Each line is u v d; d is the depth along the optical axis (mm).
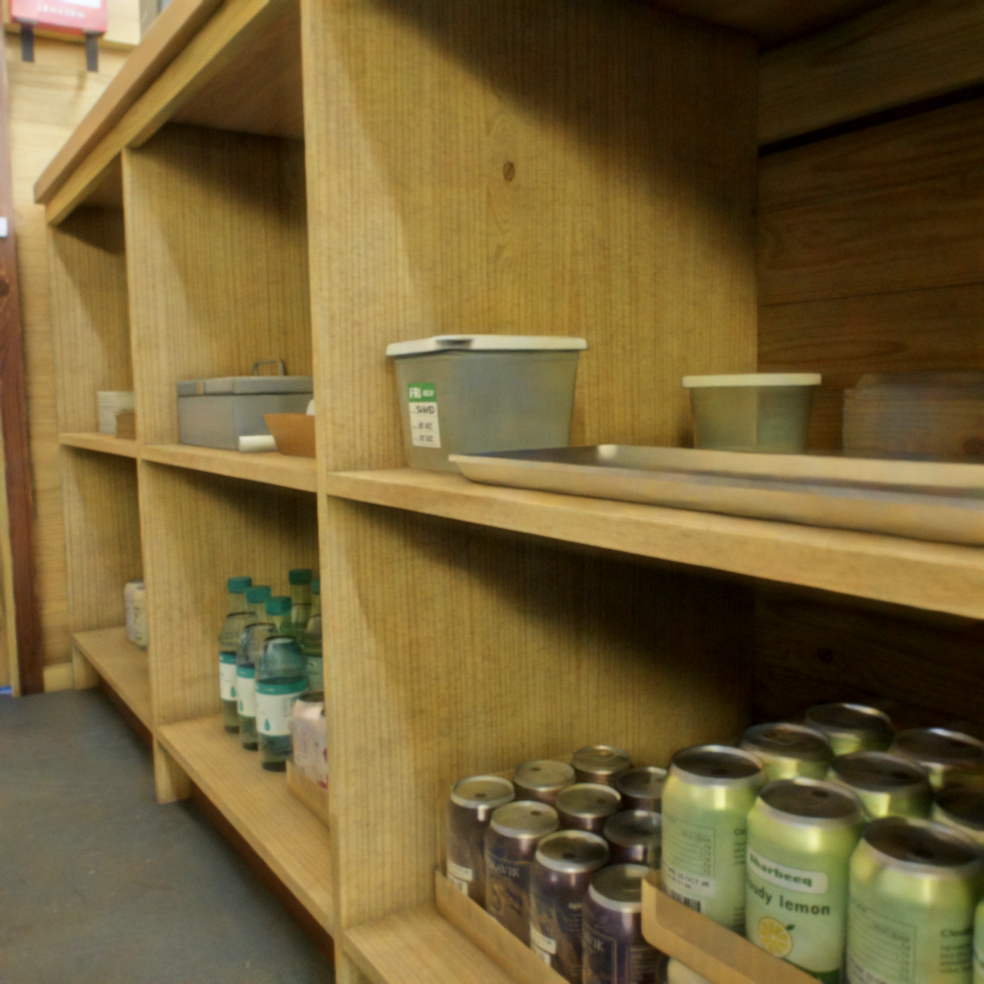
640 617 995
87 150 1451
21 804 1380
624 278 950
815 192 1101
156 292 1320
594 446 754
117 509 1949
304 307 1440
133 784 1447
